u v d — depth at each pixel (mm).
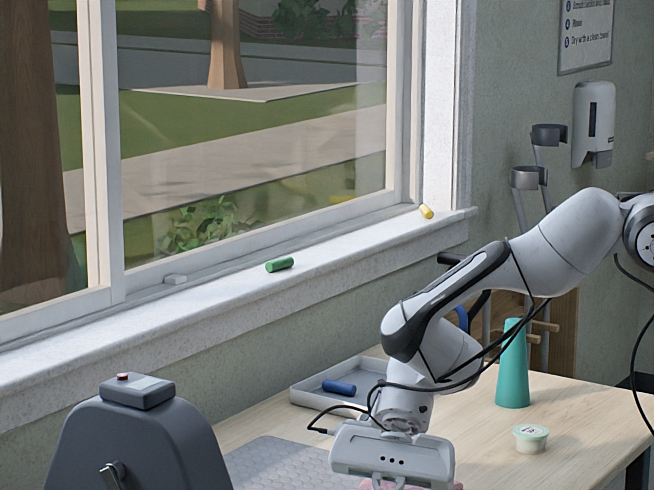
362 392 2845
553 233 2039
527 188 3603
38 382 2275
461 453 2535
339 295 3128
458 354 2121
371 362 2982
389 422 2164
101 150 2547
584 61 4167
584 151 4158
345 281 3112
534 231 2072
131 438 1885
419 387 2168
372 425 2179
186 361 2669
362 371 2978
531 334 3671
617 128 4492
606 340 4673
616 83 4430
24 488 2329
